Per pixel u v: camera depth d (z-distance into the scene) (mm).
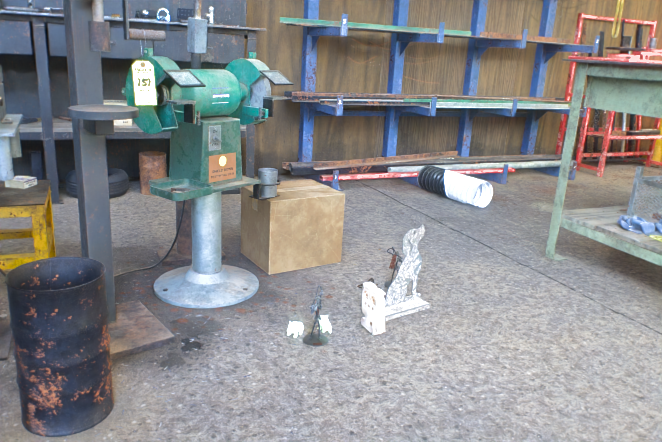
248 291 2052
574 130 2447
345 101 3574
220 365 1606
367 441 1330
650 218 2537
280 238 2237
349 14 3856
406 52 4112
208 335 1765
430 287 2224
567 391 1578
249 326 1836
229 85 1901
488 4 4280
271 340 1757
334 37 3858
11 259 1857
